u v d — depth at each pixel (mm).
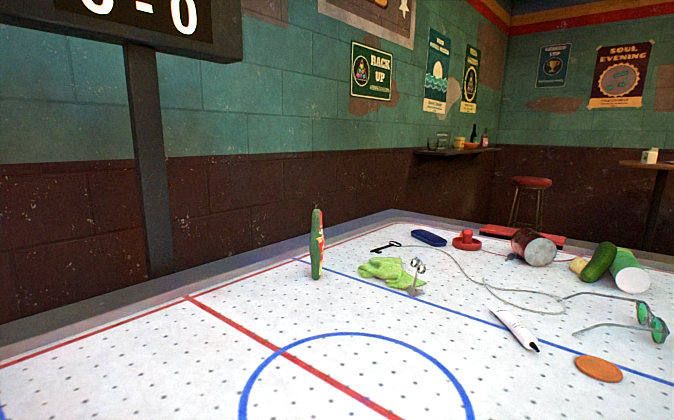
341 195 2102
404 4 2304
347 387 524
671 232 3495
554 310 768
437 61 2795
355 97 2058
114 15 668
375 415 473
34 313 1038
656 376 561
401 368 568
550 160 4043
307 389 518
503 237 1345
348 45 1938
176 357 585
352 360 586
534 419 471
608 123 3663
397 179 2598
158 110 786
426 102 2759
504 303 795
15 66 924
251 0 1431
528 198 4251
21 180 969
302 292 830
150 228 813
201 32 803
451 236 1309
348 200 2165
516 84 4133
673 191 3437
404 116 2533
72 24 623
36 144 982
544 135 4040
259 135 1568
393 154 2497
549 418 474
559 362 591
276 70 1584
